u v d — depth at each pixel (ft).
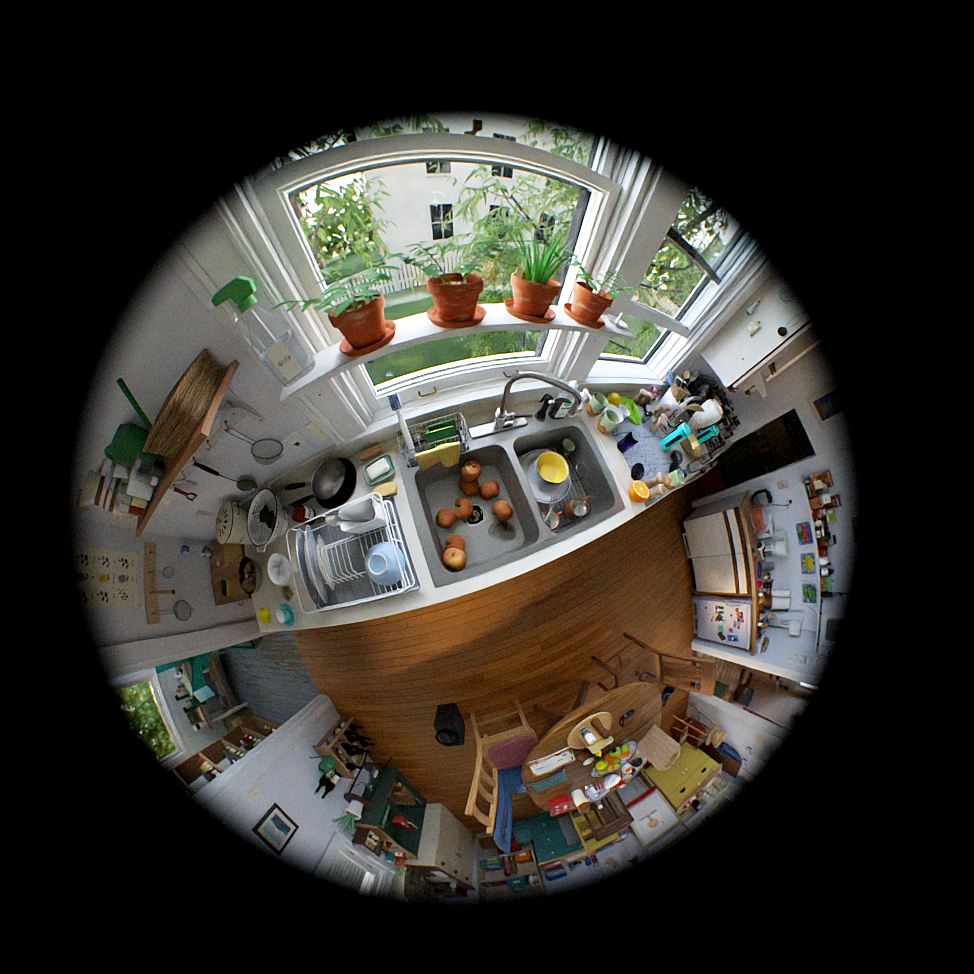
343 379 1.488
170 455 0.412
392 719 3.968
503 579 2.206
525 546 2.488
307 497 2.305
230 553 2.333
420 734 3.829
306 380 0.975
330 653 4.487
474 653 4.594
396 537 2.307
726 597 2.827
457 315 0.963
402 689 4.292
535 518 2.345
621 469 2.498
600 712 1.962
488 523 2.972
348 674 4.340
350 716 3.891
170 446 0.384
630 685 2.132
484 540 2.916
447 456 2.227
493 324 1.048
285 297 0.533
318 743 2.332
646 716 1.801
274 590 2.134
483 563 2.261
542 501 2.840
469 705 4.166
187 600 1.407
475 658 4.558
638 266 0.562
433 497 3.063
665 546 5.063
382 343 0.970
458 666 4.504
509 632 4.716
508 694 4.237
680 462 2.349
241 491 1.977
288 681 4.039
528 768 1.739
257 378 0.931
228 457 1.362
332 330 1.063
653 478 2.286
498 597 4.943
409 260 0.541
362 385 1.805
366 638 4.665
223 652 3.761
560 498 2.845
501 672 4.433
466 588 2.190
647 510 5.377
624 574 4.941
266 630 1.964
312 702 3.431
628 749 1.389
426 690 4.302
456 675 4.434
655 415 2.737
